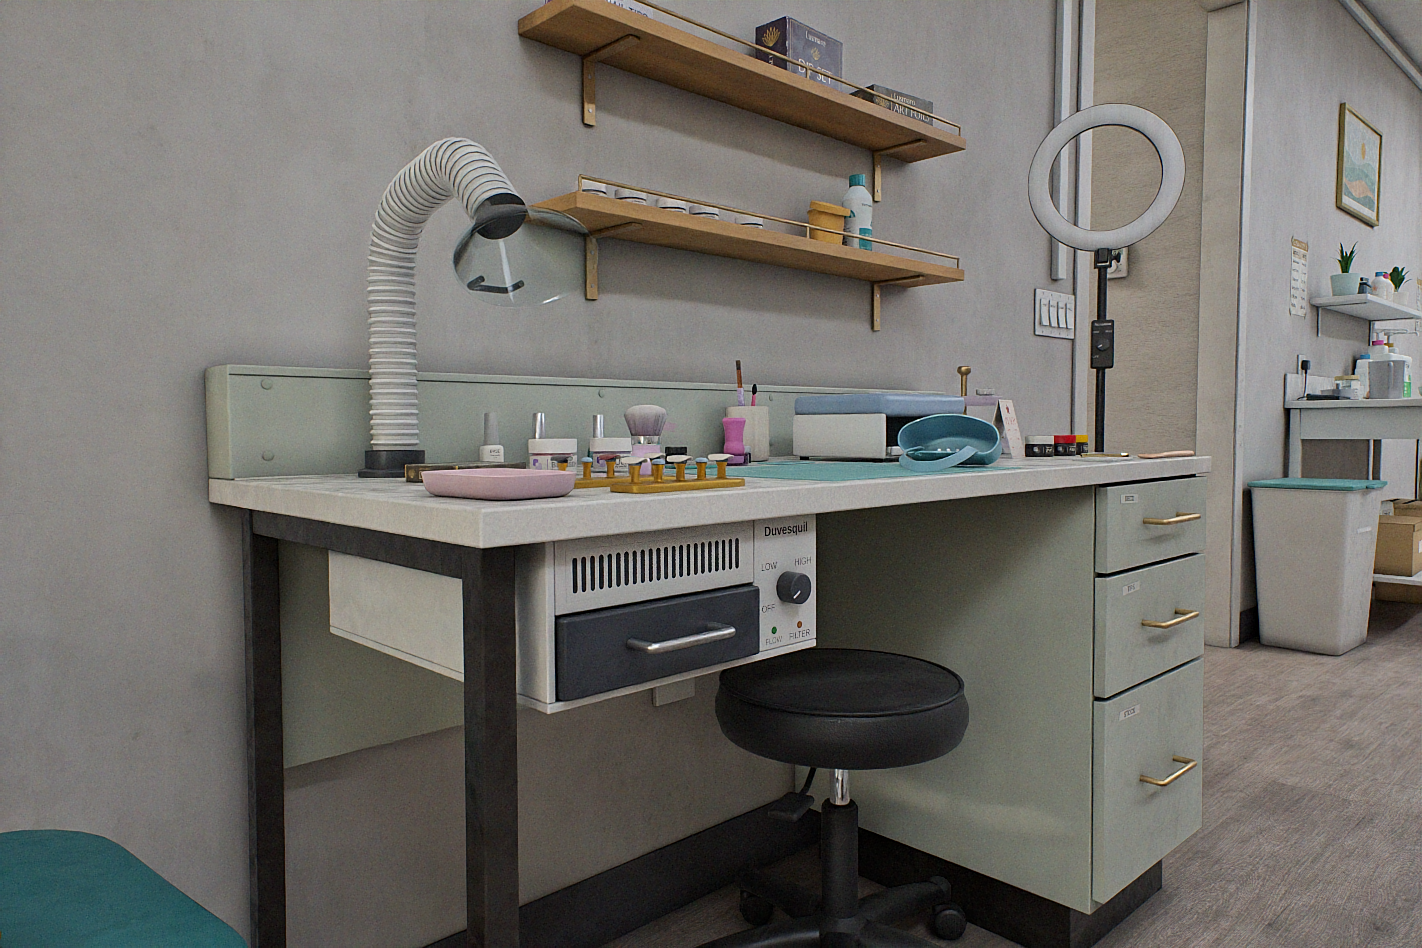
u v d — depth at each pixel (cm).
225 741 111.1
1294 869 175.9
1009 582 146.6
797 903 139.5
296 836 117.2
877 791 166.4
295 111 114.3
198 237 107.5
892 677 127.7
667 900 159.3
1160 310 360.8
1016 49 229.8
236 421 103.3
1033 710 144.6
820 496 91.0
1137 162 365.0
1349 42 425.2
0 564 96.2
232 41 109.4
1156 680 149.5
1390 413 358.9
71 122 99.1
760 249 157.3
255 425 104.6
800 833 182.6
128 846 104.8
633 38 134.7
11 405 96.4
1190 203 351.9
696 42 140.3
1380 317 455.1
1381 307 415.2
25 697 98.0
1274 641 348.5
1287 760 232.0
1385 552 368.2
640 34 134.5
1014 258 232.8
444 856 131.1
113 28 101.5
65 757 100.5
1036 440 163.0
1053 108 243.5
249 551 105.4
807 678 127.1
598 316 146.1
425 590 86.8
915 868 163.7
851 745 114.7
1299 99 380.7
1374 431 362.6
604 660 75.4
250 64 110.7
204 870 110.2
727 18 163.1
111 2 101.3
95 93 100.5
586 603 75.2
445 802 130.9
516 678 76.1
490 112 132.2
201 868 109.9
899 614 161.6
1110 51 371.0
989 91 222.1
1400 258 507.2
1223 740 246.3
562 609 73.7
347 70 118.4
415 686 121.8
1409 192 515.0
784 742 117.1
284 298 114.0
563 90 140.5
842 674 129.4
